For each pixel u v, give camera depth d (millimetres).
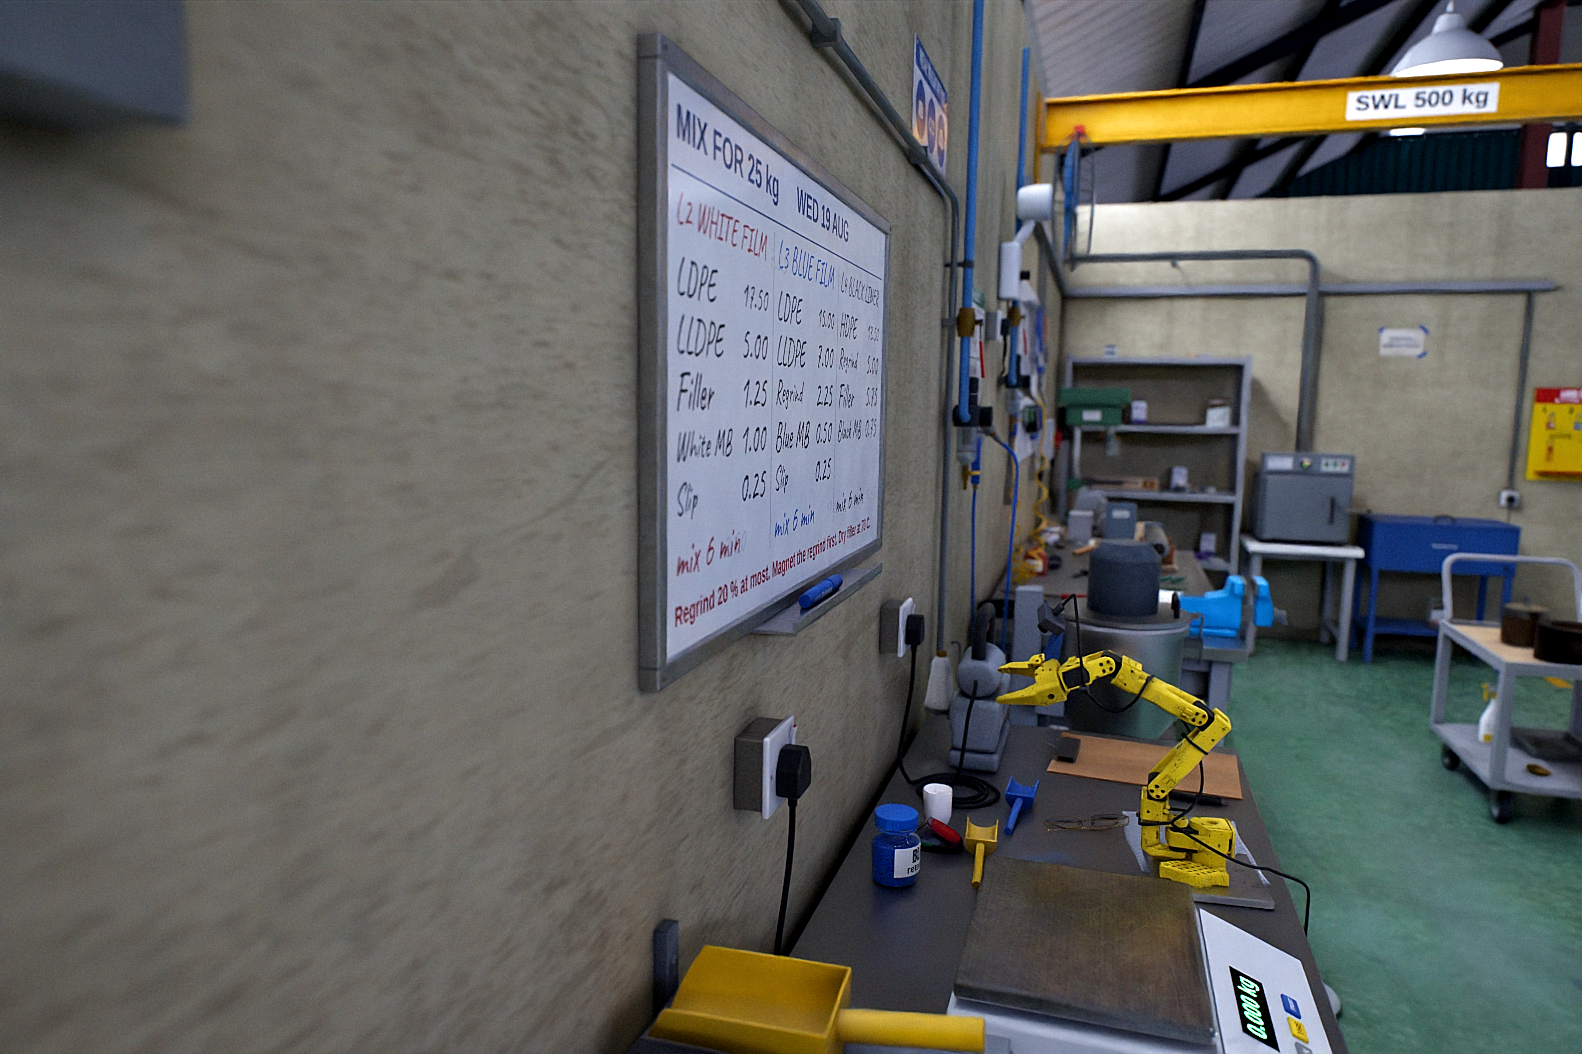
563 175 660
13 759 343
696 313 852
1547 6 9536
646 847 843
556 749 692
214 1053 430
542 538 660
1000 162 3019
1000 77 2905
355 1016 513
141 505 383
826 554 1299
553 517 672
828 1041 741
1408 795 4055
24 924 350
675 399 820
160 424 389
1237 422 6661
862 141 1411
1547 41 9619
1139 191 10415
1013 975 977
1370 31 7933
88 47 303
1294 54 7655
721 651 988
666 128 763
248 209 423
